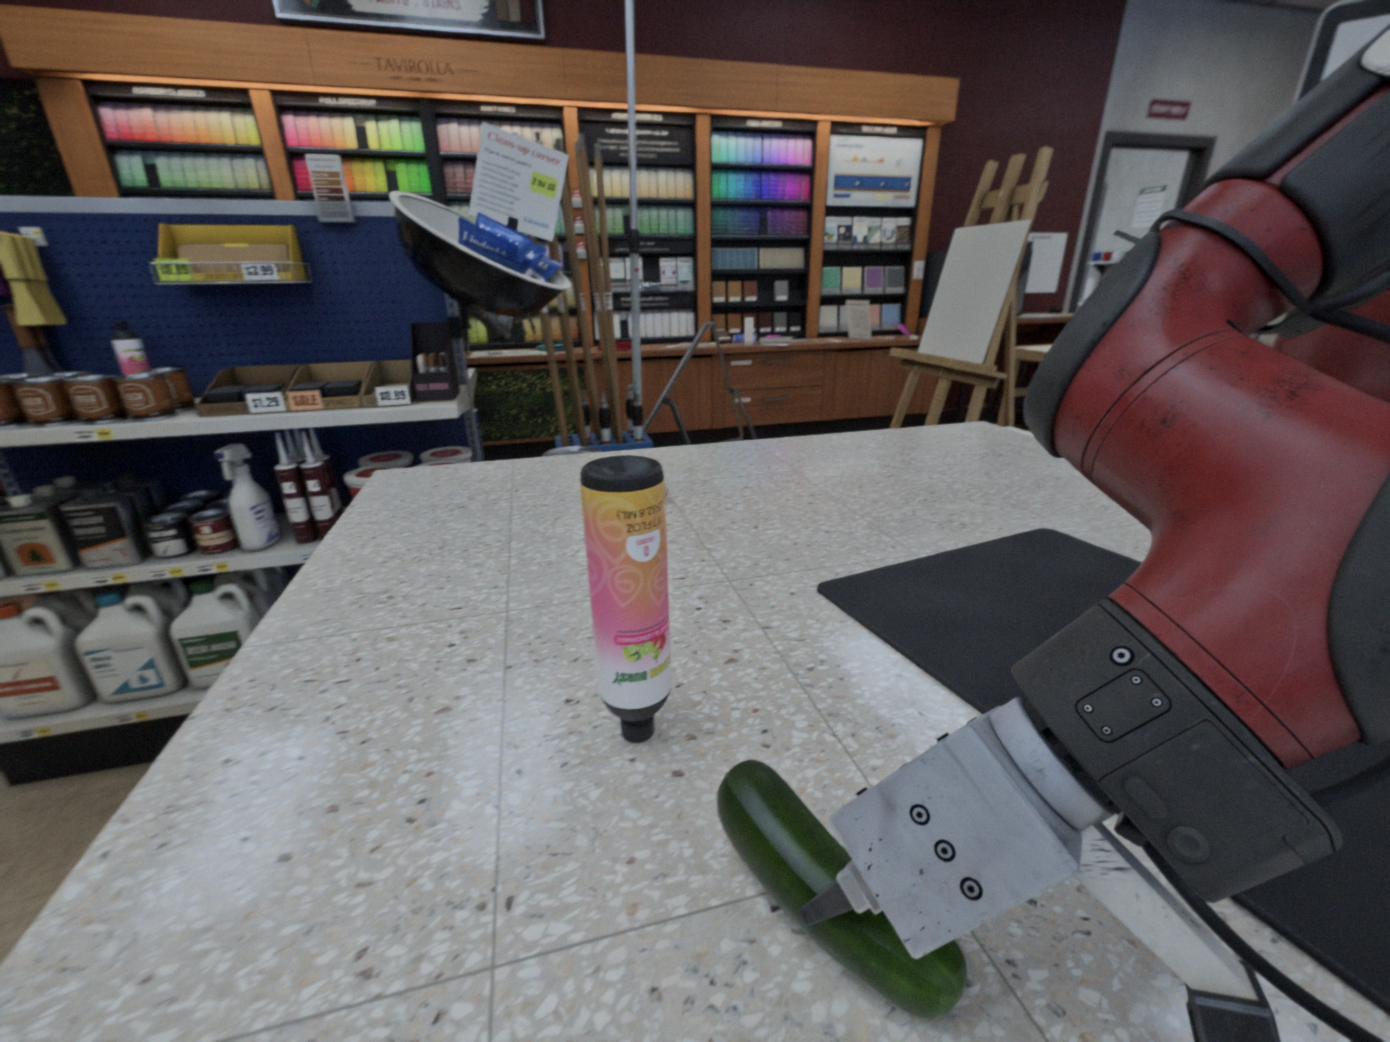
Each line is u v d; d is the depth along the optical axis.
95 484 1.576
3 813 1.468
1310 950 0.301
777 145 3.706
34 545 1.433
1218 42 4.379
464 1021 0.280
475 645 0.567
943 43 3.898
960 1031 0.274
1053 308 4.630
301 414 1.457
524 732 0.458
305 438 1.533
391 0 3.064
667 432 3.862
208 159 3.044
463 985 0.294
